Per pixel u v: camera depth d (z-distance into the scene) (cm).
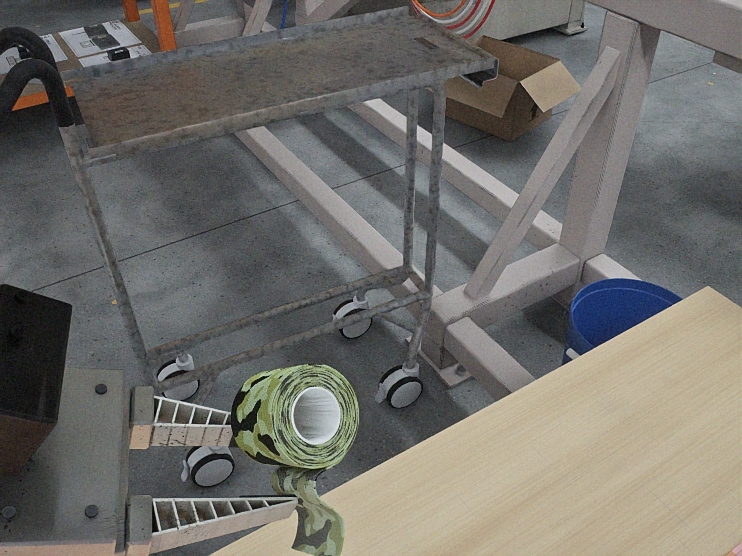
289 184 241.3
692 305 86.1
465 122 304.4
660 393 75.1
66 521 31.1
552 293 199.3
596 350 80.3
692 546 61.1
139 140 106.2
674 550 60.9
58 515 31.1
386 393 176.7
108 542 31.1
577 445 69.9
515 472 67.6
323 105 117.8
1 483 31.3
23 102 274.9
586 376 77.2
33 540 30.0
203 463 157.0
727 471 67.2
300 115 128.5
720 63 271.9
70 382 36.2
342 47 138.4
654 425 71.7
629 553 60.8
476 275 184.2
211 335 165.4
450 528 63.0
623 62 160.6
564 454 69.1
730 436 70.4
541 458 68.8
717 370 77.5
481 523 63.4
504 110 276.9
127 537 32.5
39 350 28.4
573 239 197.8
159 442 38.8
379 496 65.7
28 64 99.5
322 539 37.3
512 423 72.2
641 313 169.7
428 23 148.5
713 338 81.5
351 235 210.1
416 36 142.7
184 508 35.6
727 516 63.4
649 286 164.9
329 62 132.6
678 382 76.2
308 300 174.2
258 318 169.5
